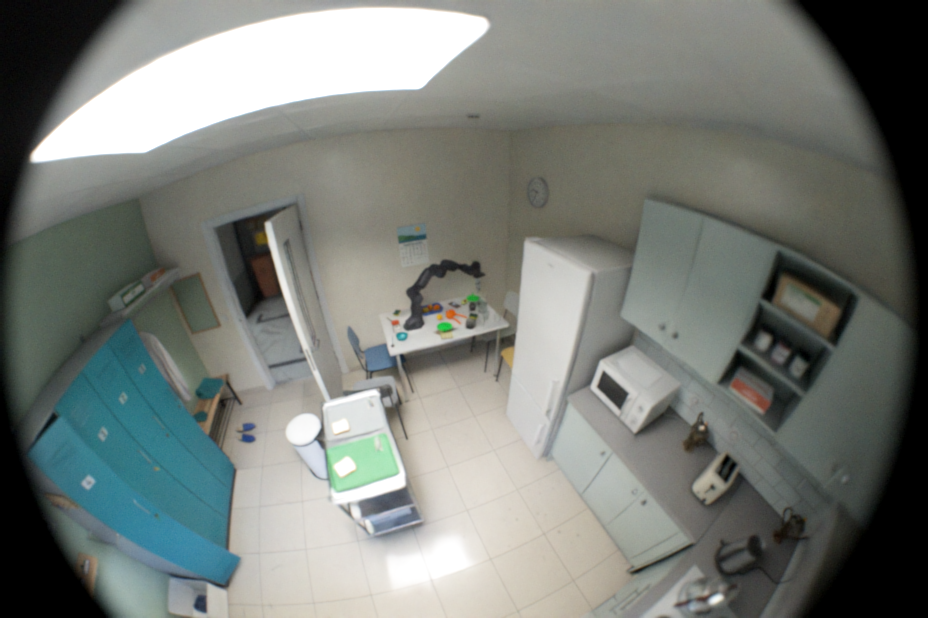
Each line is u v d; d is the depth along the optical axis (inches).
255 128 40.45
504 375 126.47
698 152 38.69
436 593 50.43
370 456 56.50
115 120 8.91
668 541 37.14
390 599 48.04
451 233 115.56
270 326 166.66
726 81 14.10
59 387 15.67
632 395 54.46
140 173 30.98
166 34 5.11
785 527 19.36
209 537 43.44
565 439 74.44
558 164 82.44
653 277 48.71
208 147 39.93
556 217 91.80
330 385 94.05
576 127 69.12
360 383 98.93
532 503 73.78
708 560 25.07
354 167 88.10
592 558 54.92
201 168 60.21
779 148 21.81
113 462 23.46
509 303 130.74
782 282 23.84
